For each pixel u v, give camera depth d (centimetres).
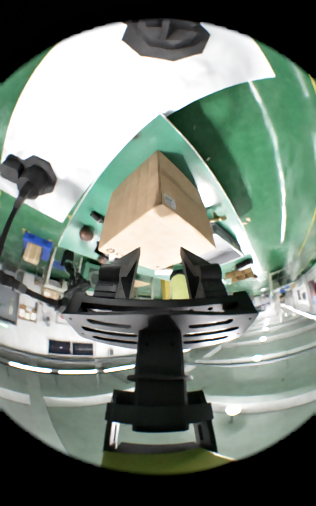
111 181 37.2
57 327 360.5
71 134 29.1
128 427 94.8
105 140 34.0
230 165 104.6
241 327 8.9
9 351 158.3
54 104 17.7
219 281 11.1
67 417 73.6
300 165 82.8
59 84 12.2
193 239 28.7
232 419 87.8
